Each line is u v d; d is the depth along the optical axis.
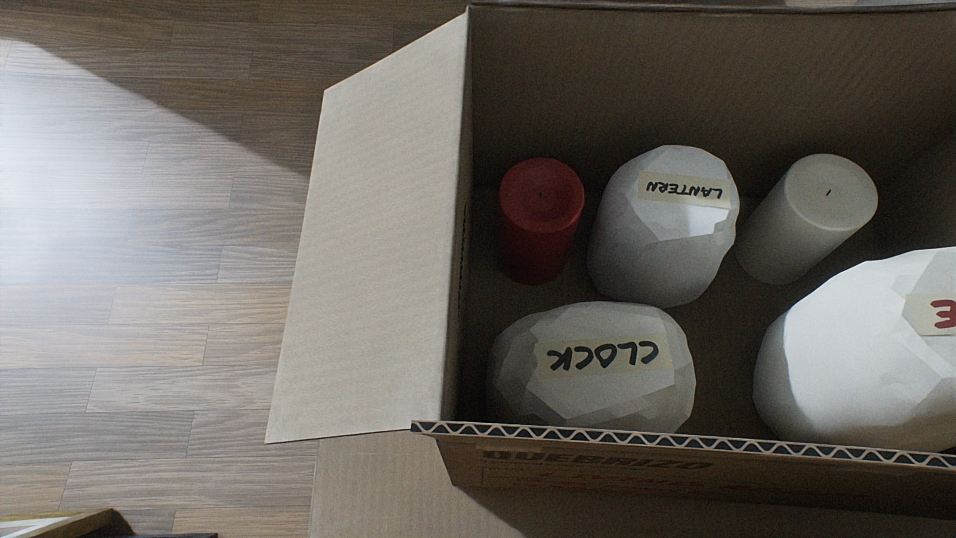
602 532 0.502
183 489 0.882
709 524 0.506
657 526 0.504
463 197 0.427
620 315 0.416
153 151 1.088
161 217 1.040
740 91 0.478
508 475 0.431
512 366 0.417
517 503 0.509
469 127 0.465
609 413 0.394
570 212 0.486
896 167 0.561
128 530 0.863
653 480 0.412
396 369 0.342
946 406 0.363
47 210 1.043
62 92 1.130
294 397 0.387
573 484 0.459
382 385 0.344
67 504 0.875
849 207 0.493
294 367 0.397
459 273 0.423
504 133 0.536
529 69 0.465
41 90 1.130
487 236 0.596
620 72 0.464
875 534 0.505
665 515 0.507
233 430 0.912
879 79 0.463
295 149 1.093
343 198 0.428
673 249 0.461
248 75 1.151
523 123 0.522
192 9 1.206
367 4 1.217
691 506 0.510
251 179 1.070
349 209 0.419
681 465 0.340
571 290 0.576
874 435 0.410
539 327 0.414
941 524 0.509
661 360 0.404
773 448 0.174
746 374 0.548
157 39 1.178
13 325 0.969
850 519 0.509
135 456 0.898
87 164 1.076
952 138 0.513
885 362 0.375
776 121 0.508
